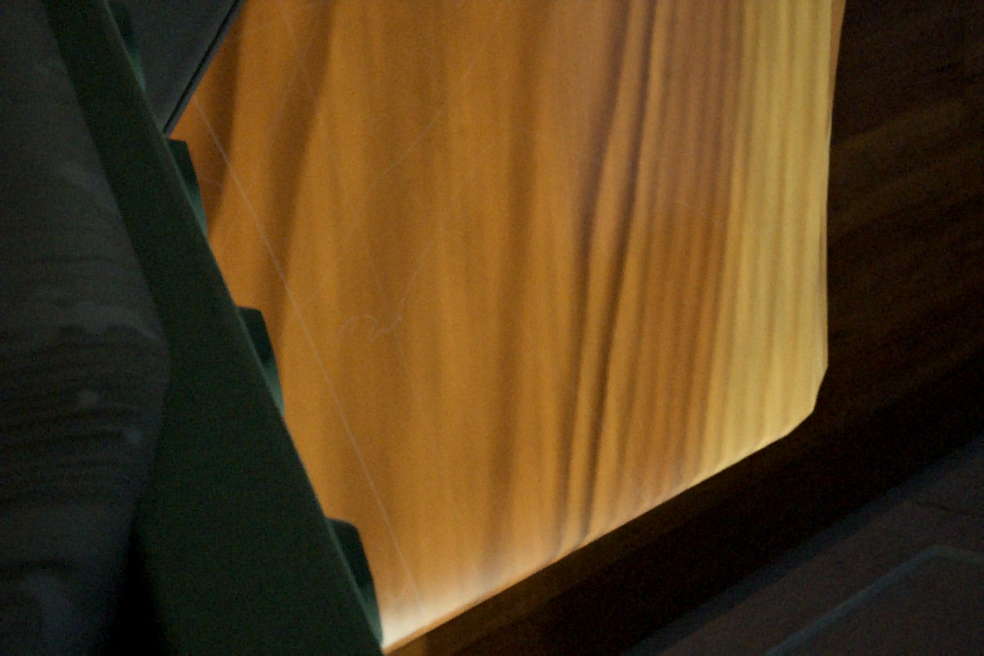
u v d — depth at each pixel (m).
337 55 0.395
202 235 0.057
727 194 0.481
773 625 1.640
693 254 0.475
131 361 0.051
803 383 0.510
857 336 2.000
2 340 0.052
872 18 1.954
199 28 0.311
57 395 0.050
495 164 0.428
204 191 0.377
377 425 0.414
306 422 0.401
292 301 0.395
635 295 0.463
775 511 1.944
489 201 0.428
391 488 0.419
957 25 2.052
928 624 1.644
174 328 0.054
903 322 2.051
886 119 1.989
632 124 0.455
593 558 1.774
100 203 0.058
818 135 0.502
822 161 0.504
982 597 1.677
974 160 2.103
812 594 1.681
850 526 2.003
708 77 0.471
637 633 1.827
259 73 0.383
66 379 0.051
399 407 0.418
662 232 0.467
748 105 0.482
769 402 0.502
